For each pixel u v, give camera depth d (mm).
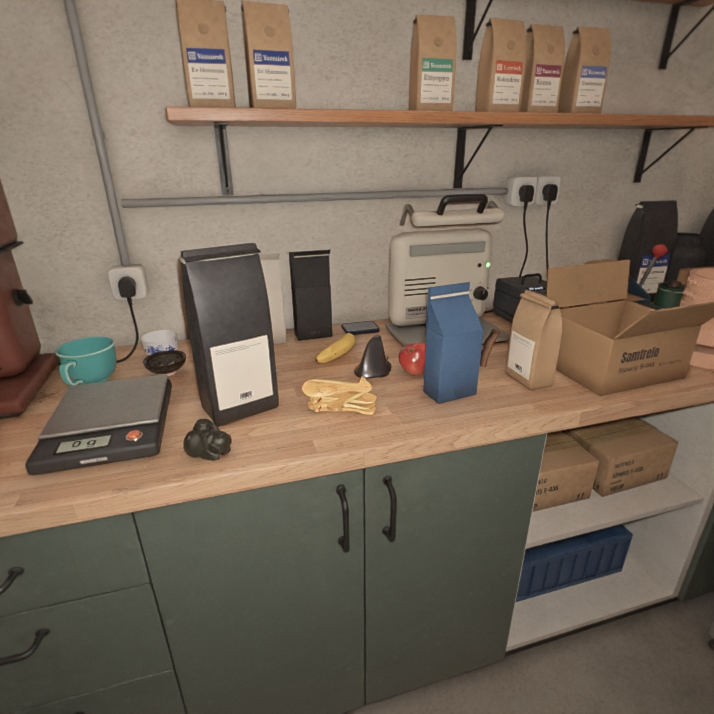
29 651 762
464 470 932
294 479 791
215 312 801
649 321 884
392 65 1169
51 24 958
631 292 1406
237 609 905
